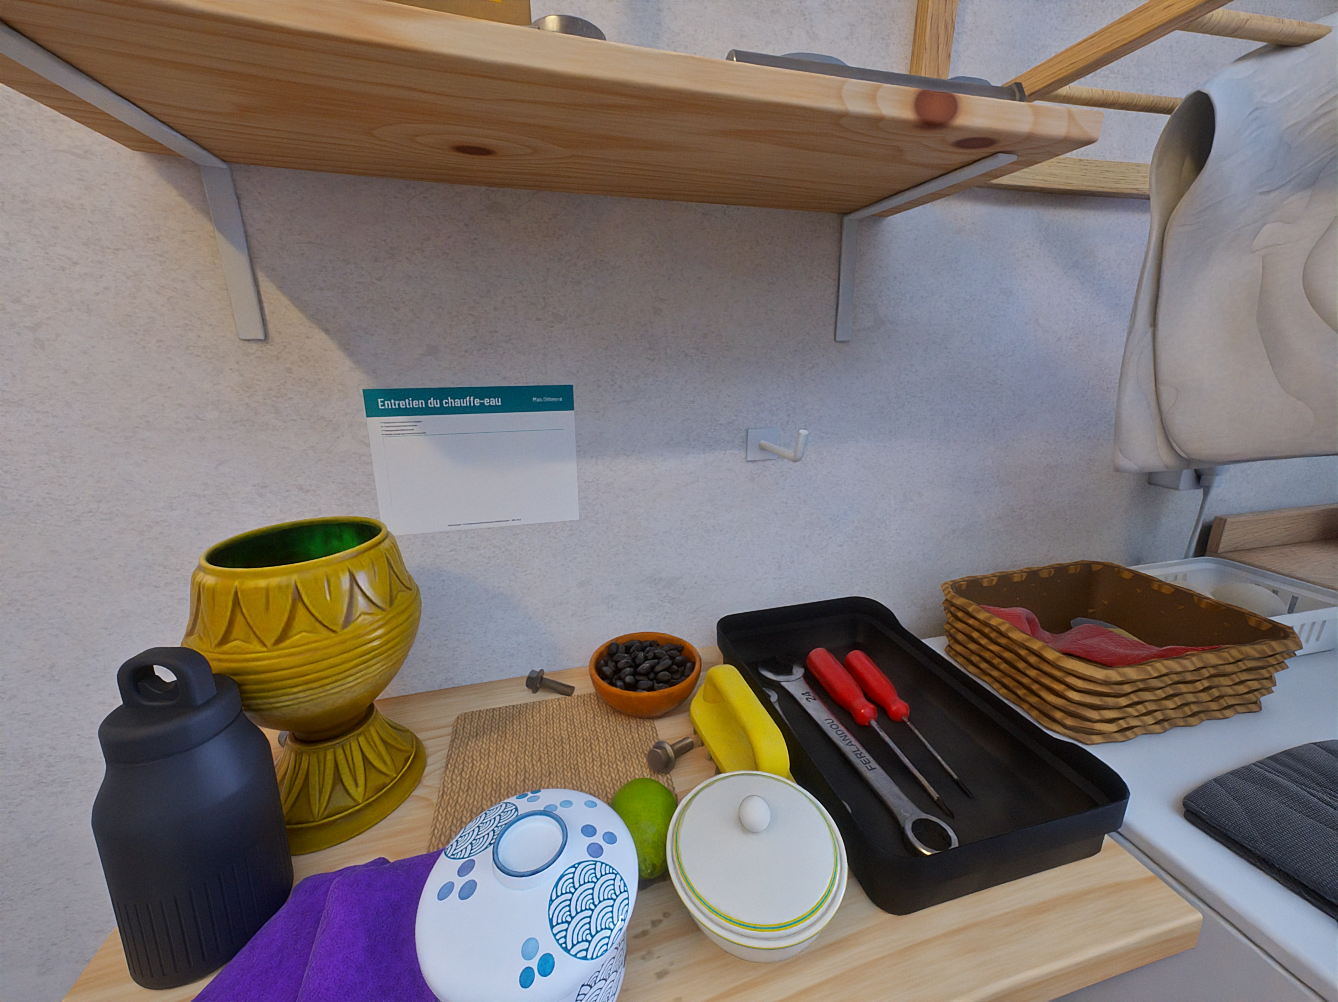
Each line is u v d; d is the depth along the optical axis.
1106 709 0.519
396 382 0.519
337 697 0.389
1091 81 0.654
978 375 0.709
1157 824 0.448
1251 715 0.581
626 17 0.503
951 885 0.364
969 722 0.528
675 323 0.581
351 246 0.483
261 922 0.350
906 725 0.535
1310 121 0.460
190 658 0.317
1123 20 0.426
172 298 0.458
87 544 0.482
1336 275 0.453
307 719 0.390
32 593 0.481
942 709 0.557
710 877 0.319
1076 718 0.529
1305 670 0.663
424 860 0.364
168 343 0.464
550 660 0.632
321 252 0.478
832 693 0.563
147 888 0.310
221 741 0.325
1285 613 0.716
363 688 0.403
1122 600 0.724
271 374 0.489
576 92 0.312
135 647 0.511
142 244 0.446
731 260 0.582
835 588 0.724
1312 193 0.471
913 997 0.321
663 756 0.466
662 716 0.555
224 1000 0.313
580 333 0.556
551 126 0.361
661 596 0.653
